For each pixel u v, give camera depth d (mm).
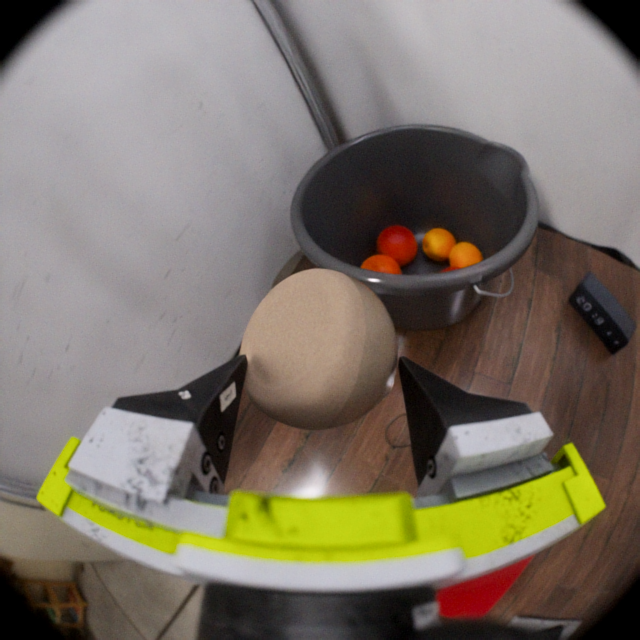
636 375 264
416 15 225
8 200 153
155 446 63
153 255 381
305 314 126
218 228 476
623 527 150
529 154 366
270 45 344
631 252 327
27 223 193
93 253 297
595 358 326
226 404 101
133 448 61
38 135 148
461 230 496
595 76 121
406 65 330
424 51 292
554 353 368
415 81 356
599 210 326
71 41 94
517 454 65
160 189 345
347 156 424
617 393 278
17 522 438
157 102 276
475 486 62
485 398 87
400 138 405
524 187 262
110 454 57
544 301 411
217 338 558
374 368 111
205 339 535
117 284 349
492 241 406
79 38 101
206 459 77
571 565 177
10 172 137
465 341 445
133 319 390
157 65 234
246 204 510
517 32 160
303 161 583
